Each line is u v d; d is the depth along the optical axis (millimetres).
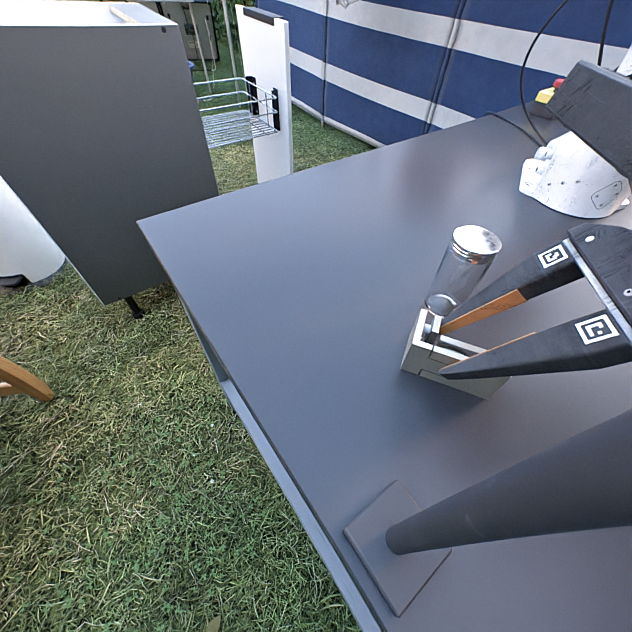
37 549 794
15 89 675
